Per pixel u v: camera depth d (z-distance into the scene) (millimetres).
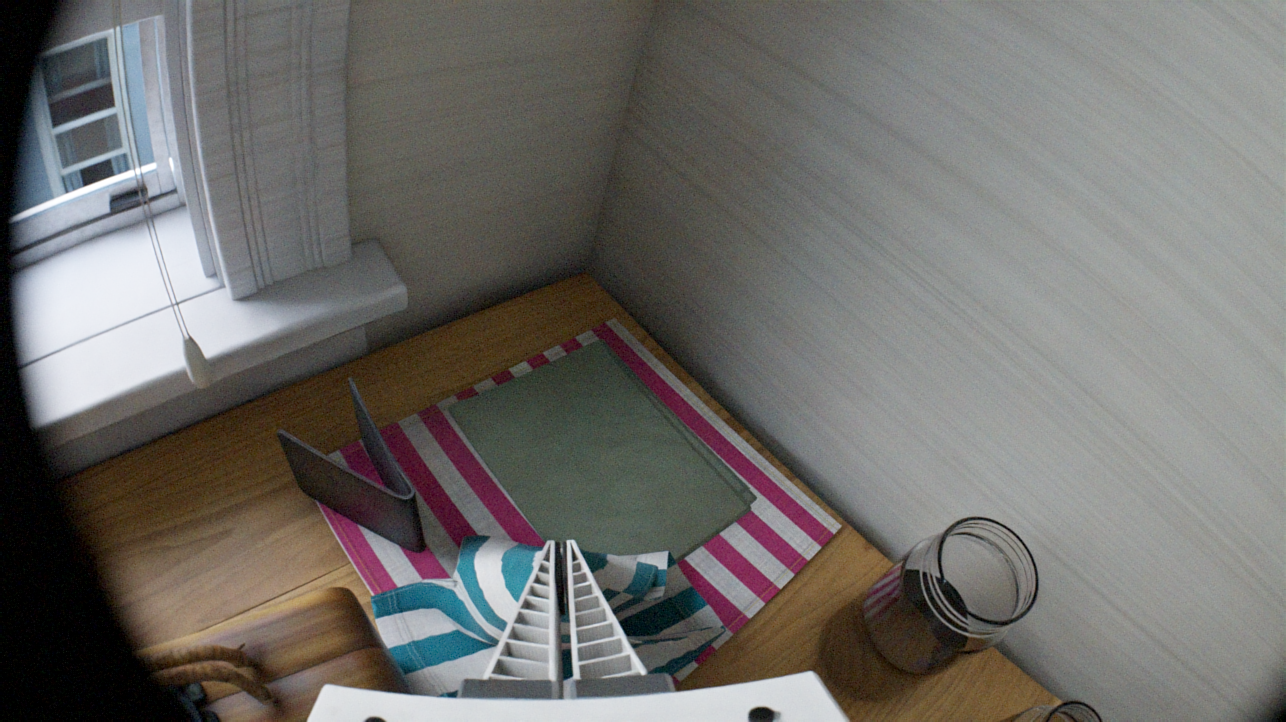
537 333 607
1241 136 283
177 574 286
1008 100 382
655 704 121
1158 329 349
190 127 300
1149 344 356
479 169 534
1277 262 282
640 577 404
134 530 287
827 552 513
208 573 302
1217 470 332
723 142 555
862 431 542
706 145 569
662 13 559
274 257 395
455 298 609
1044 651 462
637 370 607
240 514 351
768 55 498
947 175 428
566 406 543
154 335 322
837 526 533
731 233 579
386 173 459
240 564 322
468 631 347
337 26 333
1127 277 358
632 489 500
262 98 321
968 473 479
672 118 588
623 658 155
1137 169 336
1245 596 319
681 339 670
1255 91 269
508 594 281
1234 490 324
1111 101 336
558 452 504
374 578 365
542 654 156
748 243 569
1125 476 385
